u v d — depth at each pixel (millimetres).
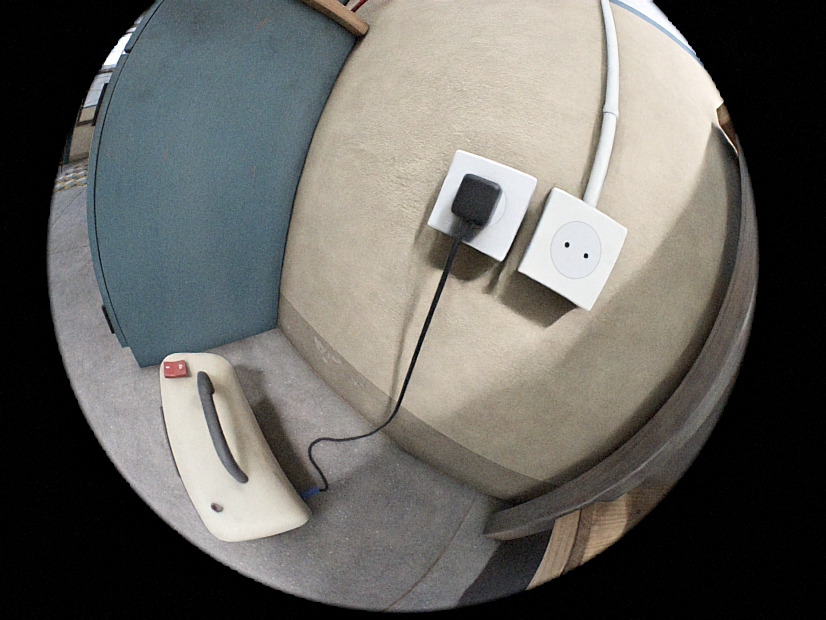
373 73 278
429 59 228
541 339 203
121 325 132
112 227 104
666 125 81
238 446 107
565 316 188
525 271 178
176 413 88
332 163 338
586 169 161
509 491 214
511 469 216
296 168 366
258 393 319
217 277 315
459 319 253
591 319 171
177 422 81
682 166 80
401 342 300
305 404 350
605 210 155
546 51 147
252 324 428
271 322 480
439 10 200
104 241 92
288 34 192
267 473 102
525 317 212
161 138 136
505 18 156
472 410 251
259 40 166
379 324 318
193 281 271
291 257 427
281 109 277
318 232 370
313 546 83
